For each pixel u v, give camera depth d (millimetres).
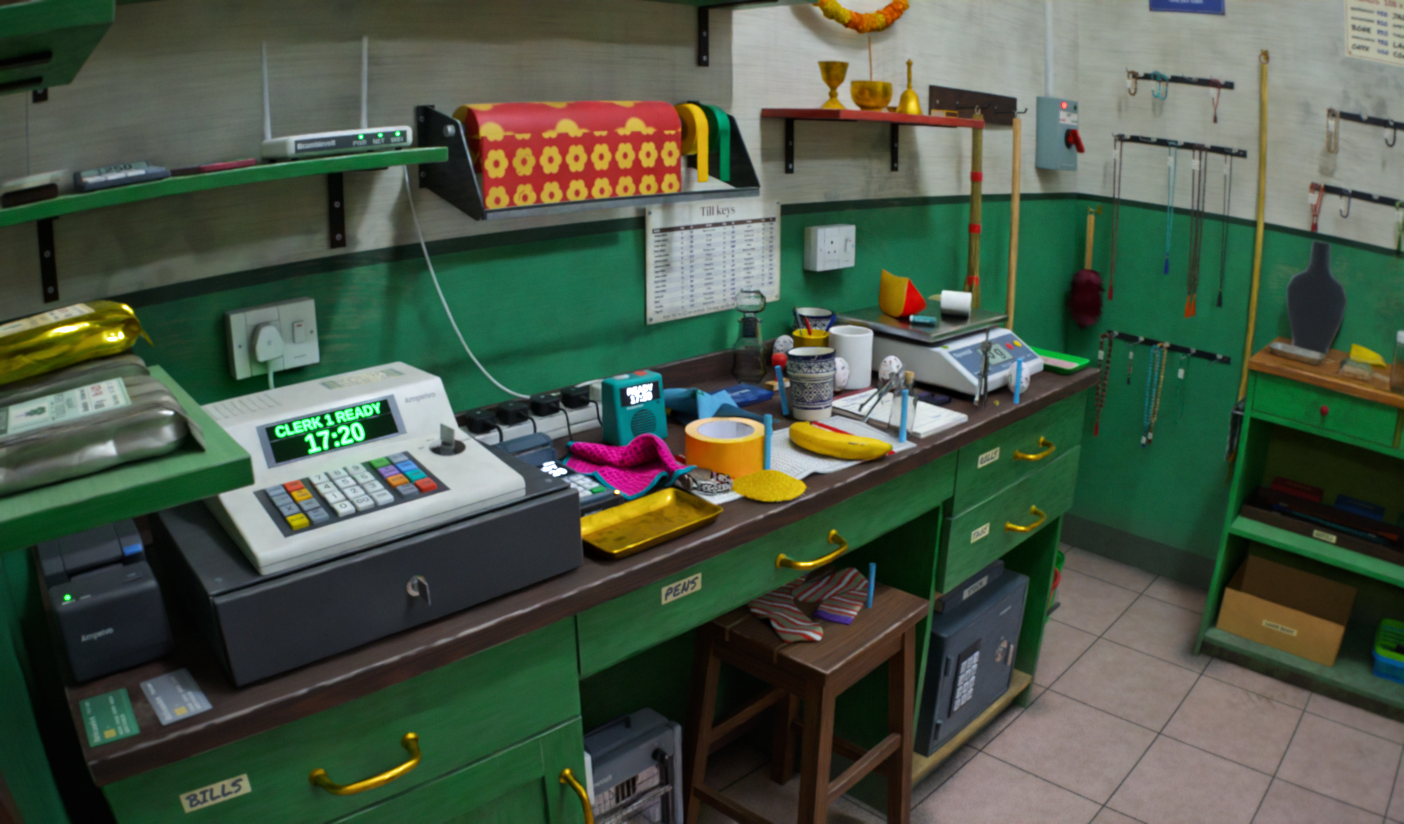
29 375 488
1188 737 1938
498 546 932
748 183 1525
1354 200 2026
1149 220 2555
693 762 1627
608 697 1757
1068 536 3007
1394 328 2010
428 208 1294
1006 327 2375
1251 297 2315
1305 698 2004
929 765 1814
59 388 507
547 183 1267
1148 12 2363
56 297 936
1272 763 1782
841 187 1910
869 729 1791
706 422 1341
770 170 1755
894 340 1713
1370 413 1793
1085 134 2646
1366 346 2091
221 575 773
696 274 1678
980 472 1598
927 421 1487
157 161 998
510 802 1022
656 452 1296
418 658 857
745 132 1687
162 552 947
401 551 854
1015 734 2038
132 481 419
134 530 828
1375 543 1954
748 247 1753
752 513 1170
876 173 1982
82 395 453
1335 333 2104
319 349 1227
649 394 1403
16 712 600
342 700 805
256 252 1128
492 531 923
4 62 360
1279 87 2116
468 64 1276
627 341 1610
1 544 365
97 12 342
